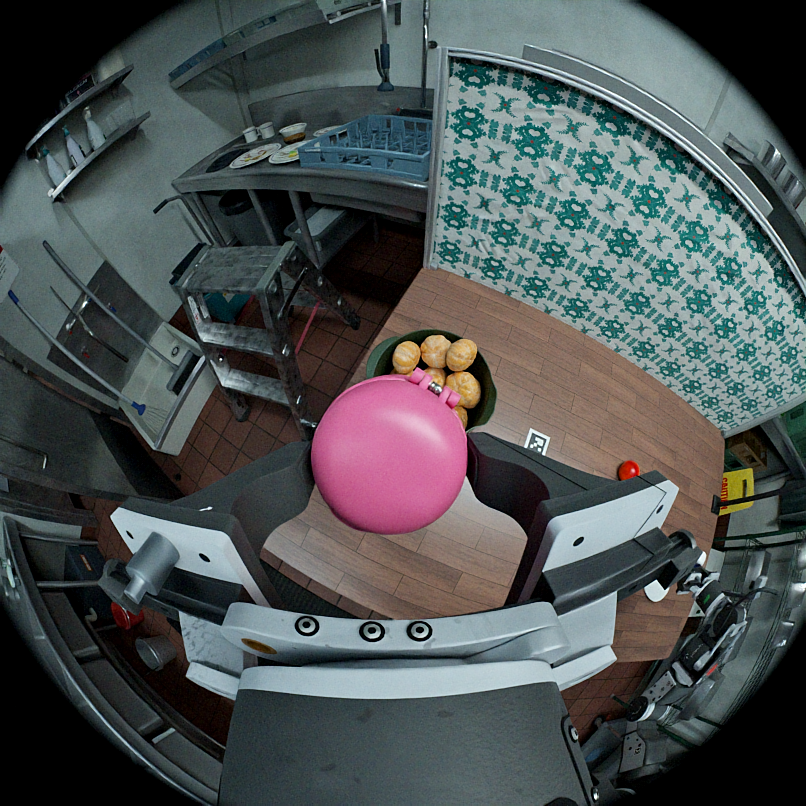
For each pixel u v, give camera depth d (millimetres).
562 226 463
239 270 729
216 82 585
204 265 752
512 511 95
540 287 643
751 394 390
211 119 790
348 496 94
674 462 557
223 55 303
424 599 471
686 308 412
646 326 536
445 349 491
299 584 1067
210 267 745
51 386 1400
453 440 98
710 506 495
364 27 433
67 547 638
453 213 569
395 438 93
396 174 722
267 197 1227
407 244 1782
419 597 473
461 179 476
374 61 637
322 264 1341
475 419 542
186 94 503
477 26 352
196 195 1042
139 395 1318
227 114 852
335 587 477
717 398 513
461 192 507
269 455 103
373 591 477
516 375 641
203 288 712
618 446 579
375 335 1515
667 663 553
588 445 582
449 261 717
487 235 584
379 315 1561
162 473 1161
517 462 92
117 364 1092
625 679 730
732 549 753
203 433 1310
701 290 349
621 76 274
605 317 600
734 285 268
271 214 1355
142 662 655
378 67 459
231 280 715
